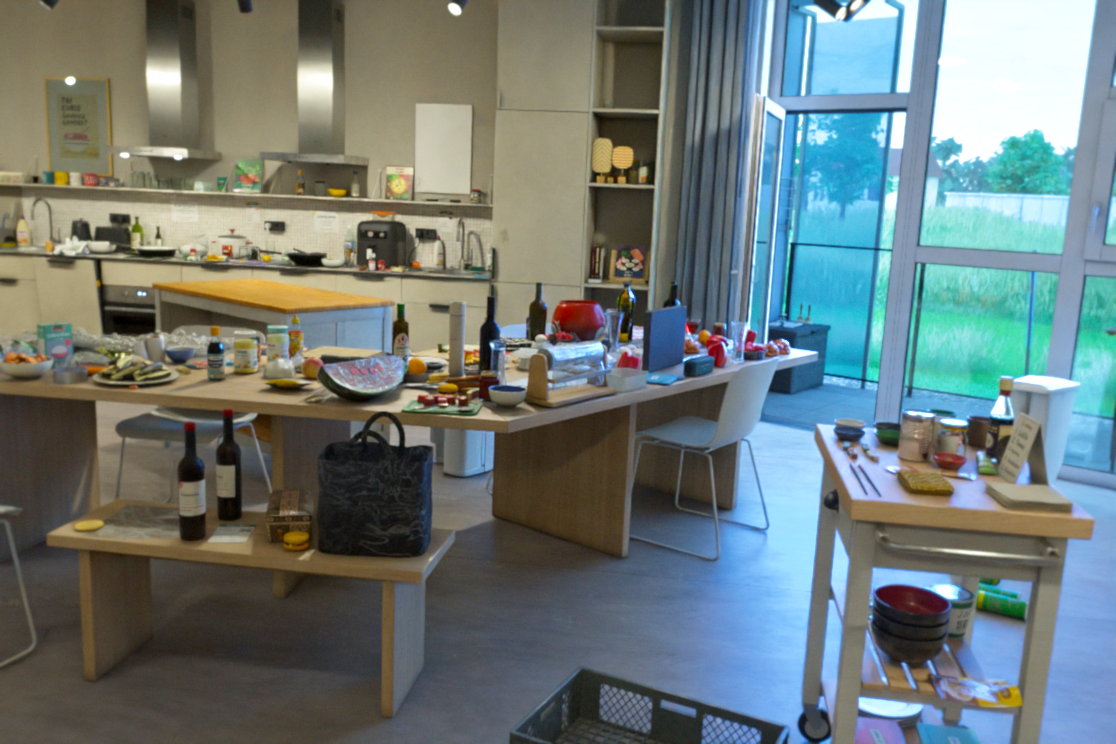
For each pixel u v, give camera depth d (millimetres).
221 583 3535
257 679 2863
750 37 5986
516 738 2374
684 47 6458
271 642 3098
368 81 6815
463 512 4432
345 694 2800
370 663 2989
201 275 6613
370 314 4715
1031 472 2138
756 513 4599
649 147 6487
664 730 2611
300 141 6716
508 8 6003
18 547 3705
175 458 5090
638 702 2637
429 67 6734
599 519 3995
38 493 3798
